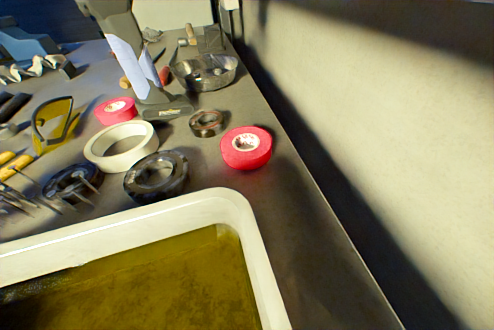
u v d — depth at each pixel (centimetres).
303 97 53.3
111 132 29.8
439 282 25.6
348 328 13.5
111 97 42.8
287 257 17.0
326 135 45.7
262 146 24.9
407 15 22.5
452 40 18.9
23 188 25.2
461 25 18.1
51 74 56.9
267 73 81.5
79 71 57.1
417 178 25.5
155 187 21.5
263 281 9.5
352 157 37.9
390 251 33.2
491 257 19.5
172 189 21.2
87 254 13.3
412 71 23.3
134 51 25.7
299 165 24.6
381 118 29.2
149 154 25.5
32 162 28.8
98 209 22.0
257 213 20.3
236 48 145.8
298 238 18.1
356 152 36.4
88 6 20.9
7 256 11.5
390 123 27.8
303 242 17.9
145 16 92.5
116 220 12.5
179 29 89.6
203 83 37.5
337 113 39.6
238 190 22.5
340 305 14.4
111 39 24.0
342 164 41.7
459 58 18.7
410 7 22.0
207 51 60.0
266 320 8.9
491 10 16.0
